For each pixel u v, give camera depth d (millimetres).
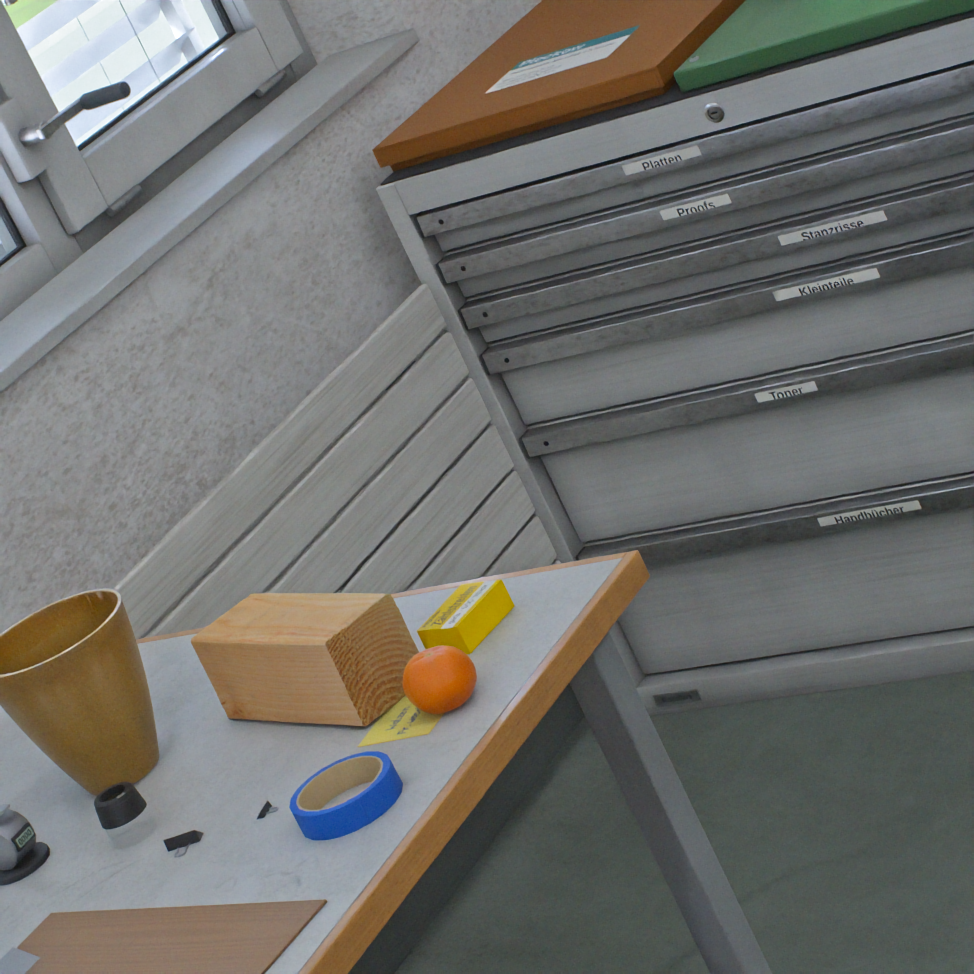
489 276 3890
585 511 4023
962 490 3689
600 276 3773
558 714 4161
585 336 3834
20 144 3673
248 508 3533
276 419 3770
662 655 4093
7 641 2710
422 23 4182
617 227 3721
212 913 2354
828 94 3484
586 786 4013
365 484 3897
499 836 3991
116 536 3491
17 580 3346
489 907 3820
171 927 2363
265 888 2360
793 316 3703
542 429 3967
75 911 2480
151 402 3581
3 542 3338
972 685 3793
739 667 4026
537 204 3759
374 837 2358
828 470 3801
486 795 3991
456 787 2382
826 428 3768
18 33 3716
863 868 3499
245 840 2460
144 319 3596
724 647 4035
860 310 3653
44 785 2771
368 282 3977
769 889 3550
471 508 3903
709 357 3795
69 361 3476
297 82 4144
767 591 3950
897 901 3399
